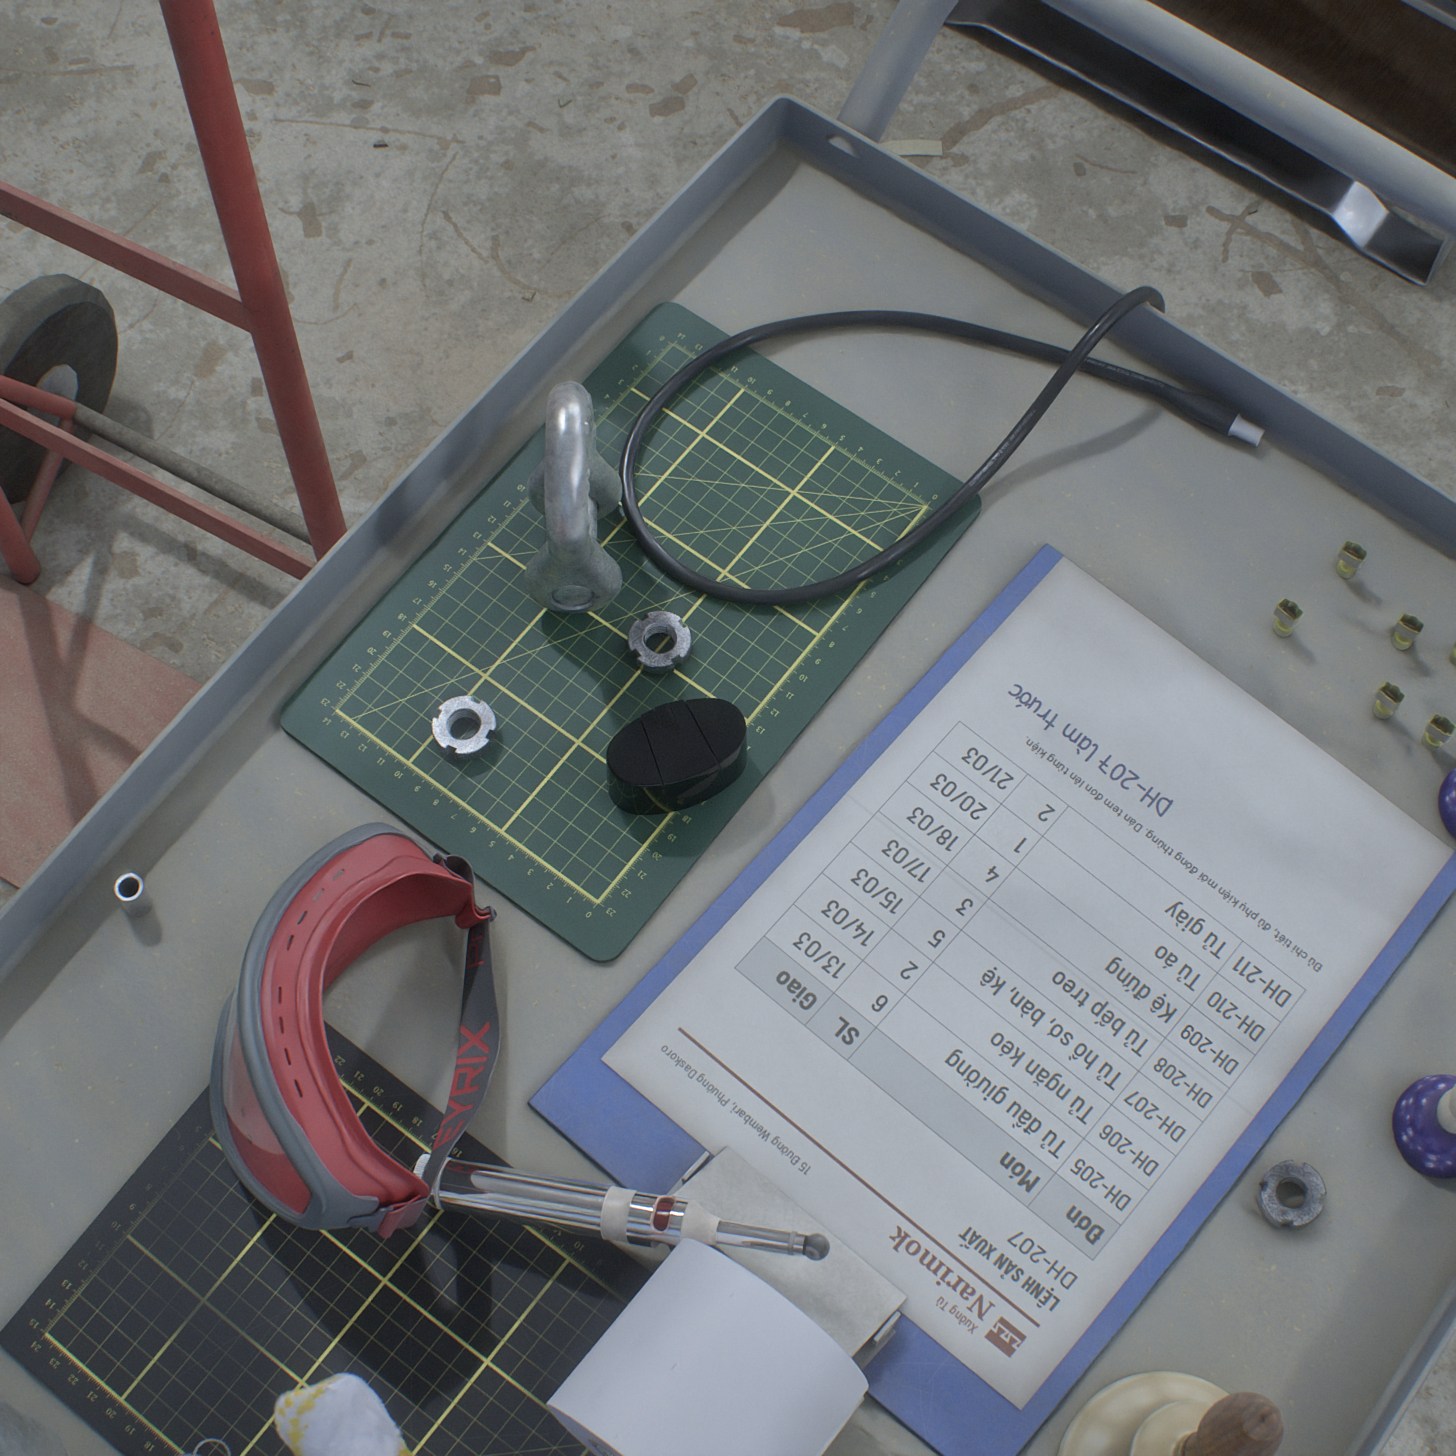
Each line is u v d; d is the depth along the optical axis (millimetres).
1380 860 917
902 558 973
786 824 918
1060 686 948
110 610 1827
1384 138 960
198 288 1227
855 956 894
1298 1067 878
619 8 2122
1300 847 919
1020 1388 821
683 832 916
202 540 1857
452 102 2067
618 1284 836
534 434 996
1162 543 983
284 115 2058
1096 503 991
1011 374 1019
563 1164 858
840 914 902
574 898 902
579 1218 816
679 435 997
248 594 1836
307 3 2121
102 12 2116
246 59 2088
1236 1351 832
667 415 1001
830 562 971
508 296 1970
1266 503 993
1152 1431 765
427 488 976
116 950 890
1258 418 1008
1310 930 903
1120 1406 808
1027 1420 817
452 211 2010
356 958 890
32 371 1750
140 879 884
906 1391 821
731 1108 866
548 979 890
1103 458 1001
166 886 903
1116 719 942
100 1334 821
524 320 1959
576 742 932
